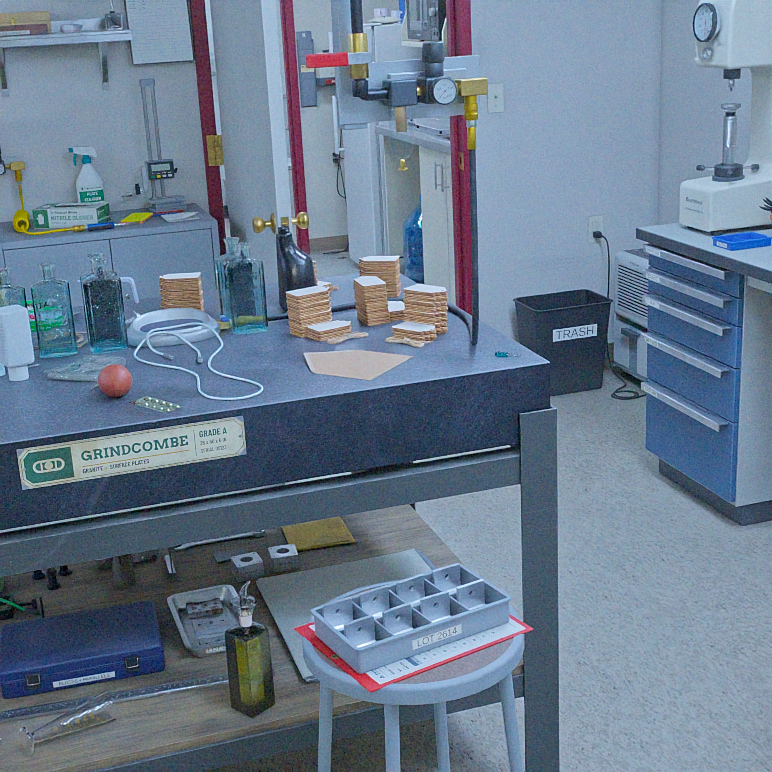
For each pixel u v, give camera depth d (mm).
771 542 3702
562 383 5098
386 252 7226
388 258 2816
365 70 2047
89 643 2503
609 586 3485
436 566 2898
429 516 4007
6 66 4360
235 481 2153
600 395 5086
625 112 5167
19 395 2247
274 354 2422
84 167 4453
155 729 2306
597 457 4429
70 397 2221
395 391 2203
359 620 1895
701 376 3824
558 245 5239
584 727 2833
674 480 4176
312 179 8008
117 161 4570
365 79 2058
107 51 4453
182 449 2105
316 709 2344
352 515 3204
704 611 3321
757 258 3494
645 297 4016
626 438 4597
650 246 3947
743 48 3662
